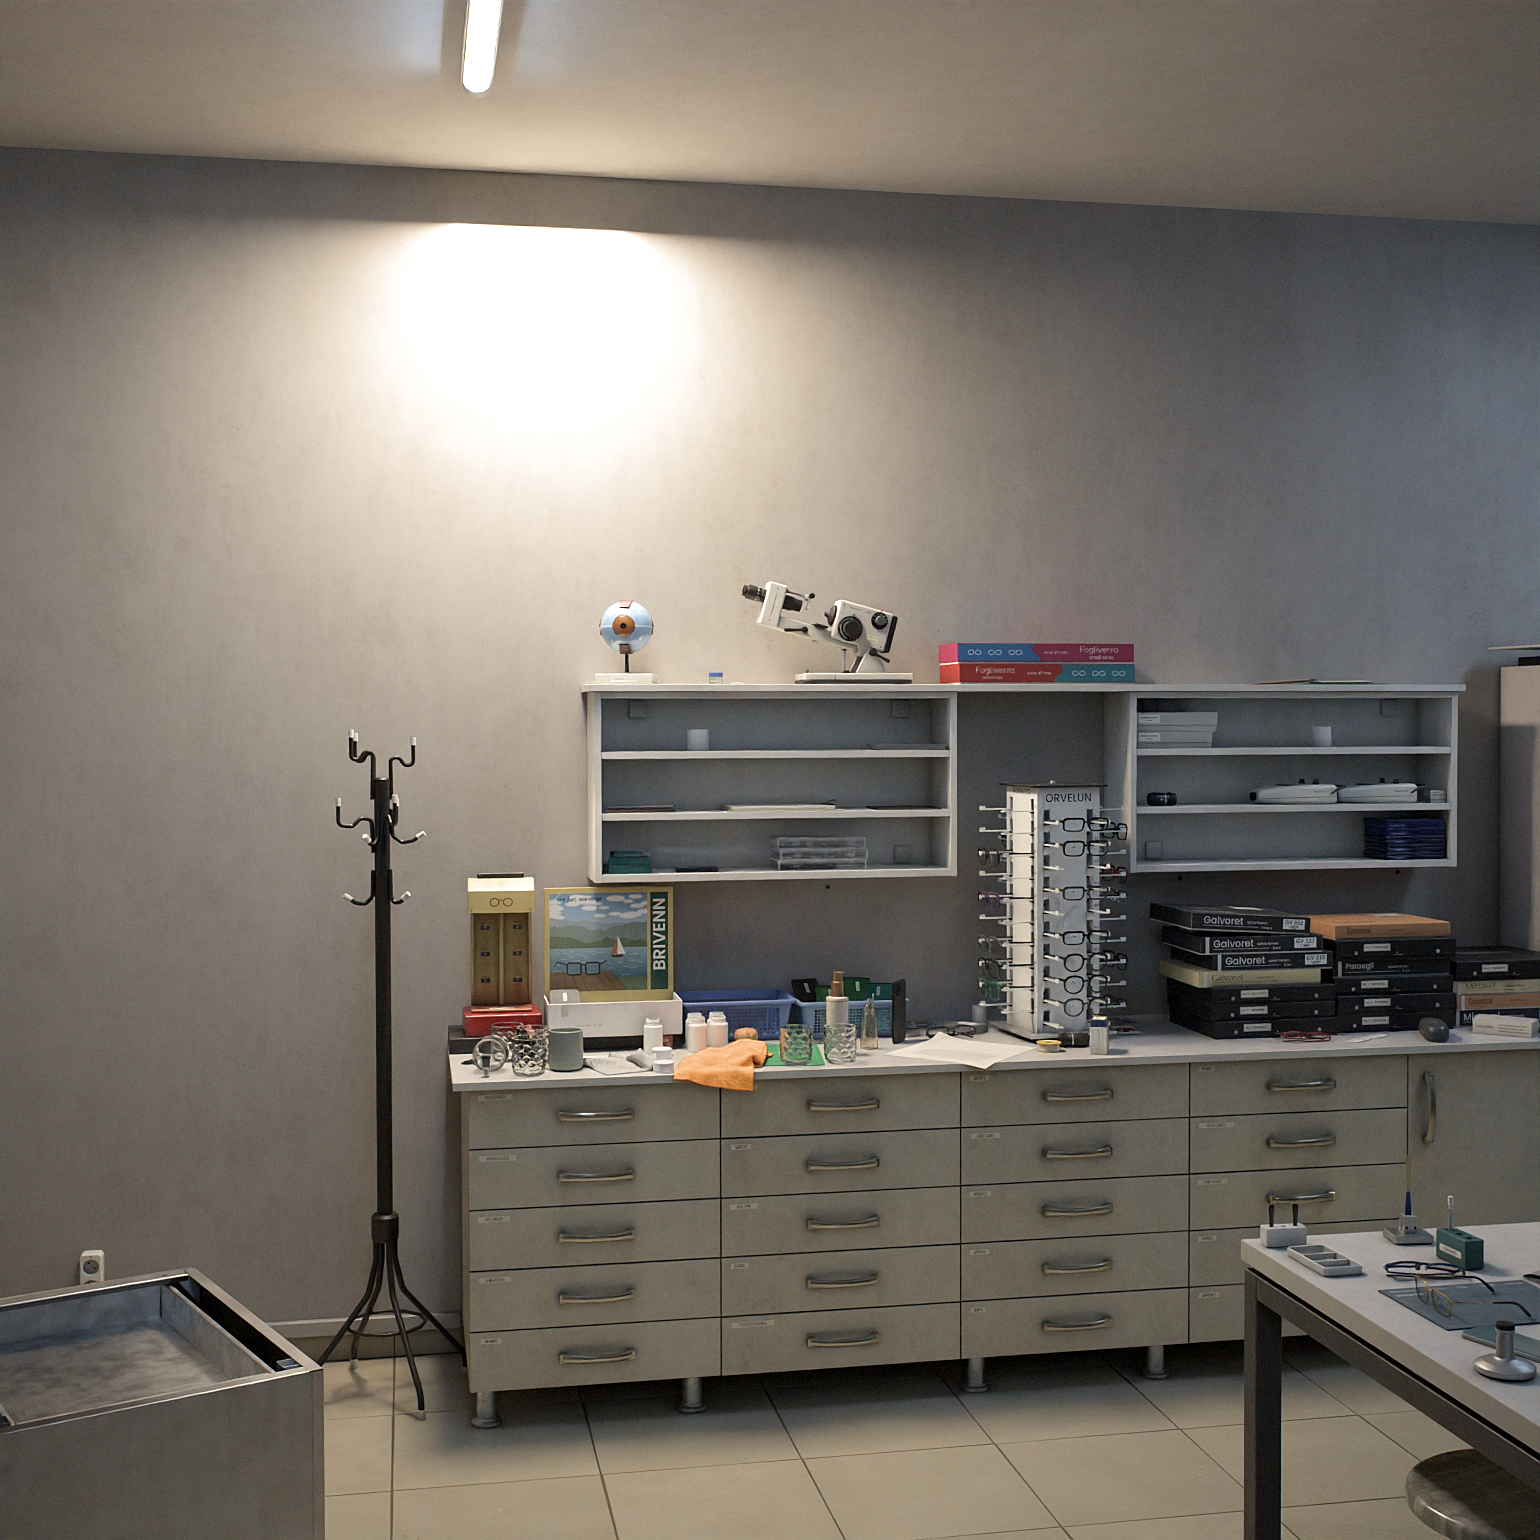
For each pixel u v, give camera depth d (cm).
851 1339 457.1
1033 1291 469.2
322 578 491.2
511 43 402.7
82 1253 482.2
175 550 484.2
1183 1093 475.5
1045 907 512.0
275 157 484.2
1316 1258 321.1
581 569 503.9
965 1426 448.8
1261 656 541.1
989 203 522.8
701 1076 448.7
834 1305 459.6
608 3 380.2
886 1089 460.9
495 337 498.2
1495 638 554.9
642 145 474.9
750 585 500.1
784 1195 456.8
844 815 498.7
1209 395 536.3
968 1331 466.2
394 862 496.3
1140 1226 474.1
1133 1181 473.5
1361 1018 504.7
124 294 480.4
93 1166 483.8
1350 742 546.3
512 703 501.2
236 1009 489.6
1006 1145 467.0
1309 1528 392.1
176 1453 299.8
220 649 486.8
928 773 522.6
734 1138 454.6
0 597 476.4
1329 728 530.2
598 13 385.6
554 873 504.3
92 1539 292.7
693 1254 452.8
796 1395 469.6
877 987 515.6
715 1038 479.1
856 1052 477.2
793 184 510.1
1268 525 540.6
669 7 382.5
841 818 518.2
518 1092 444.0
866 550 518.5
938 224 520.2
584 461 503.4
